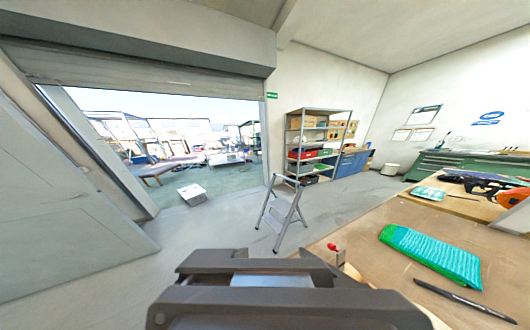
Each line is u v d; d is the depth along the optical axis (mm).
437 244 380
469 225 467
